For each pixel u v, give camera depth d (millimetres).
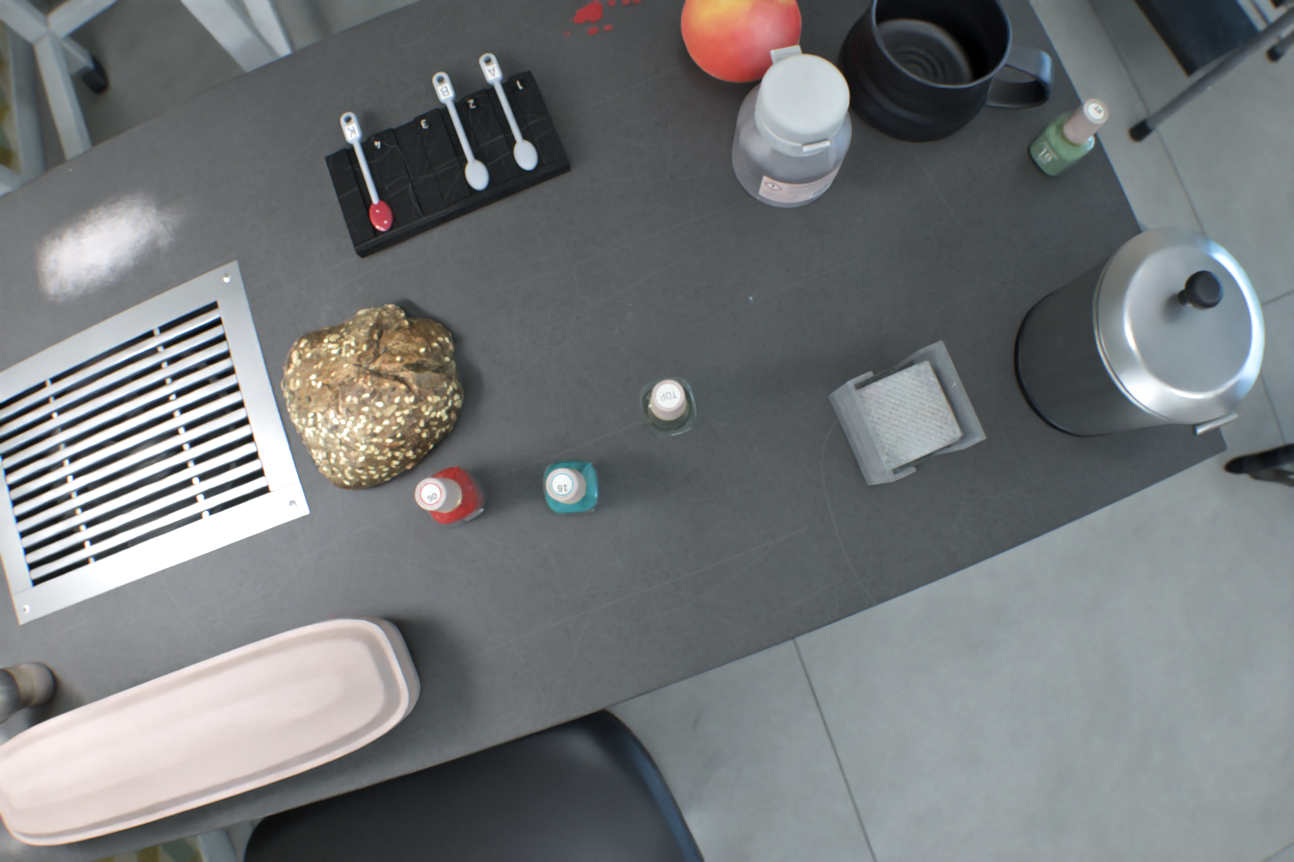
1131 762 1264
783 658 1287
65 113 1167
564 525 553
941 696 1279
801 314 566
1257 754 1261
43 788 475
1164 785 1259
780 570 549
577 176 576
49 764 479
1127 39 1386
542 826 805
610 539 552
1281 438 1314
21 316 570
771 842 1258
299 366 537
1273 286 1340
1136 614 1288
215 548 551
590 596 548
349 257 571
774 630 546
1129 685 1277
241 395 562
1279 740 1262
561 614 547
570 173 576
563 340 565
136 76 1392
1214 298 402
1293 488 1305
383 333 541
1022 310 565
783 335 564
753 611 547
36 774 477
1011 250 569
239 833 1261
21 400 563
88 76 1327
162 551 551
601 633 546
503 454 558
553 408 560
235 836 1260
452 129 569
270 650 497
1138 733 1268
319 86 585
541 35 587
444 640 546
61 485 587
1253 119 1372
